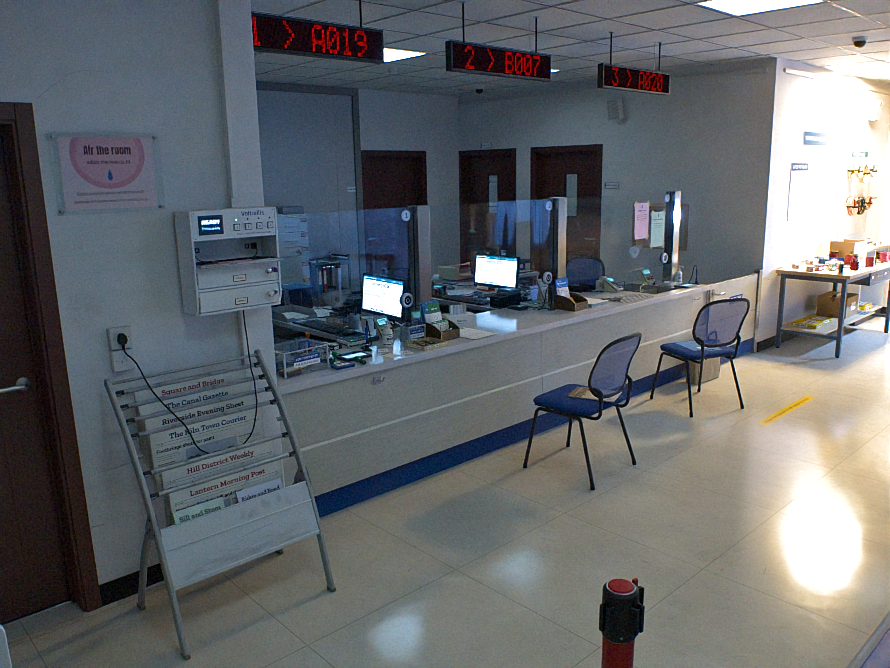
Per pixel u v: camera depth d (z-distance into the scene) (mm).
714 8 4549
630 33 5370
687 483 4197
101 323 2919
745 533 3601
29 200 2659
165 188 3013
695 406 5557
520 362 4743
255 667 2683
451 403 4342
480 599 3096
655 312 5794
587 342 5220
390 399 4029
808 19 4896
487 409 4572
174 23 2933
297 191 8156
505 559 3416
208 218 2974
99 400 2958
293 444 3204
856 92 8005
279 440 3546
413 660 2711
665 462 4507
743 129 6890
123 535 3110
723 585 3153
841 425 5072
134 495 3118
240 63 3121
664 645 2762
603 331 5337
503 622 2932
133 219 2944
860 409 5397
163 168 2995
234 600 3118
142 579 2960
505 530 3694
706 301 6347
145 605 3087
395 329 4851
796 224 7379
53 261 2761
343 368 3810
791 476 4253
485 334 4532
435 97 9315
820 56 6537
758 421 5195
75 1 2673
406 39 5438
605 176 8120
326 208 8450
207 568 2827
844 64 7011
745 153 6916
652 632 2843
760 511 3828
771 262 7096
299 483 3151
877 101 8189
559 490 4146
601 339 5334
